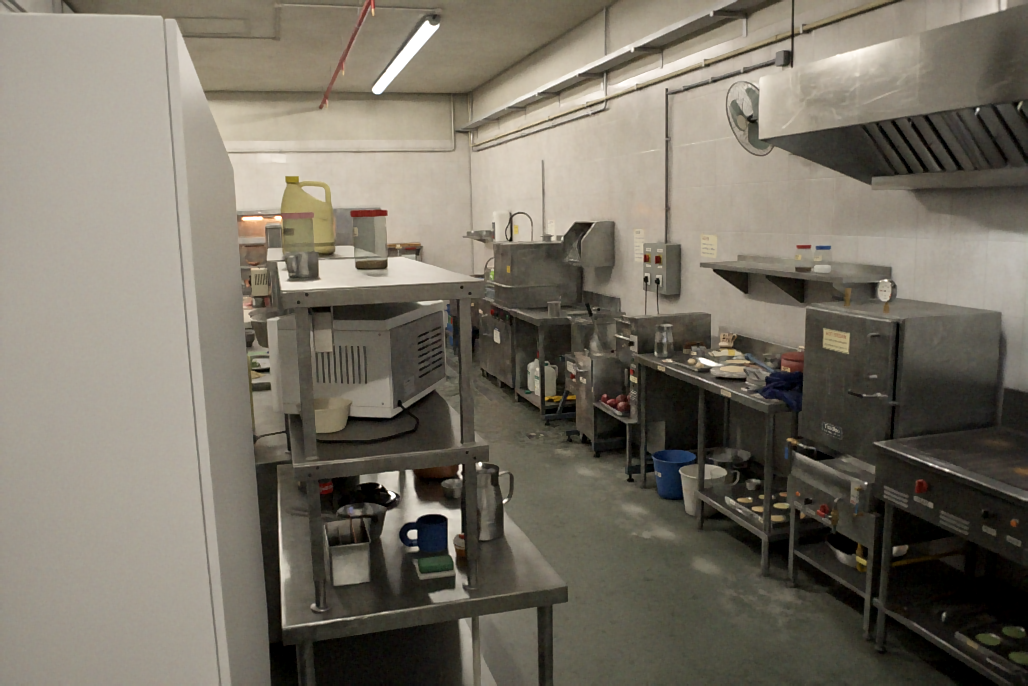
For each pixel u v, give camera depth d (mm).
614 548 4267
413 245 11454
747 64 4896
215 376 558
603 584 3855
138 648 444
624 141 6669
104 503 428
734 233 5173
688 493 4665
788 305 4673
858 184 4038
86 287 410
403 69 9520
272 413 3757
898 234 3798
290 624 1792
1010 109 2739
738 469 4826
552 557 4174
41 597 425
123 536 433
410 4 6568
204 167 593
